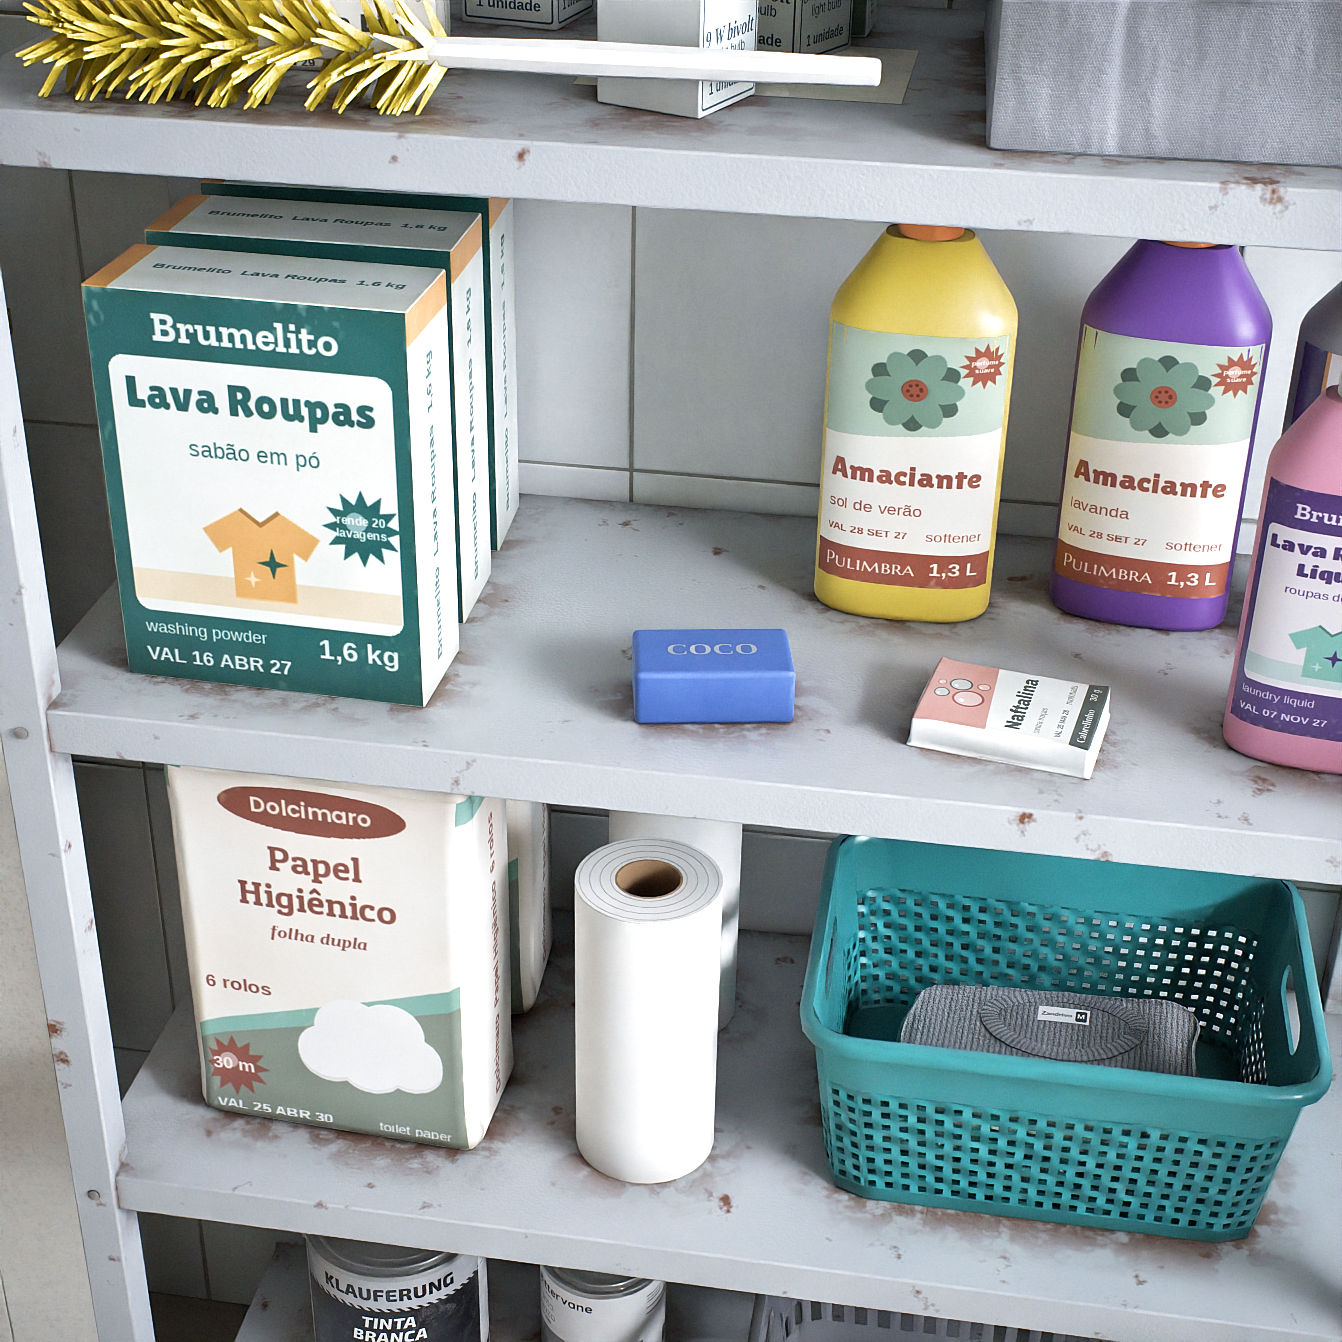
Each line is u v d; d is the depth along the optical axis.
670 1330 1.837
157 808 1.749
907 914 1.577
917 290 1.269
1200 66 1.005
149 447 1.216
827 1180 1.446
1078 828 1.180
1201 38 0.998
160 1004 1.854
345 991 1.406
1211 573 1.342
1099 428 1.314
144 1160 1.452
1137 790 1.198
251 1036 1.446
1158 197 1.003
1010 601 1.401
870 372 1.293
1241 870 1.176
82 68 1.091
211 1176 1.439
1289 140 1.016
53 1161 1.713
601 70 1.053
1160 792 1.197
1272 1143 1.405
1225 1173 1.360
